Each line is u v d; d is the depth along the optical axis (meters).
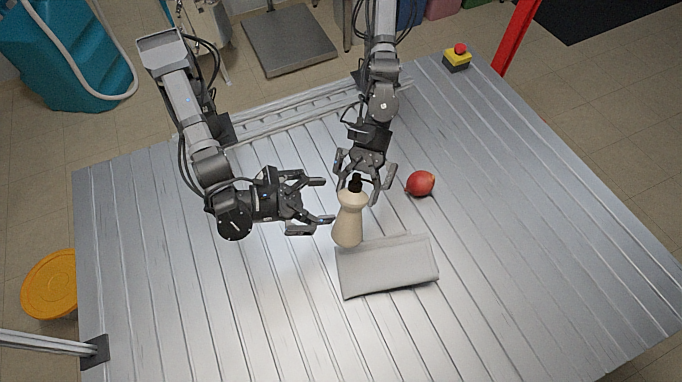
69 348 0.695
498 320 0.803
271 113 1.129
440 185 0.989
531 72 2.273
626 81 2.215
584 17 2.548
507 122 1.101
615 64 2.296
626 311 0.806
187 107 0.615
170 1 1.780
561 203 0.952
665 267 0.856
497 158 1.032
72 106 2.122
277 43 2.351
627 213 0.932
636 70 2.263
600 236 0.901
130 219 0.955
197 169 0.580
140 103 2.207
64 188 1.896
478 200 0.962
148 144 2.038
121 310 0.832
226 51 2.442
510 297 0.829
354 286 0.820
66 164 1.978
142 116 2.150
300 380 0.750
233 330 0.805
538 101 2.143
